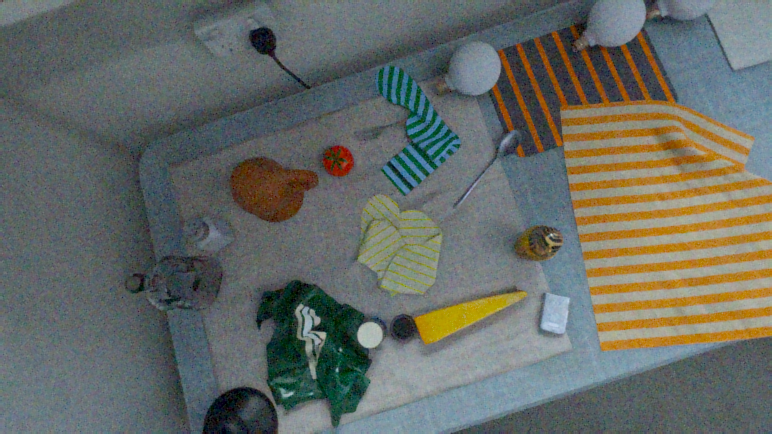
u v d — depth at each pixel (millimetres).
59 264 658
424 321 685
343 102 806
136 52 652
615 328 696
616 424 1481
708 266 702
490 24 893
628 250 716
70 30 576
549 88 778
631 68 773
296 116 808
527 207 744
